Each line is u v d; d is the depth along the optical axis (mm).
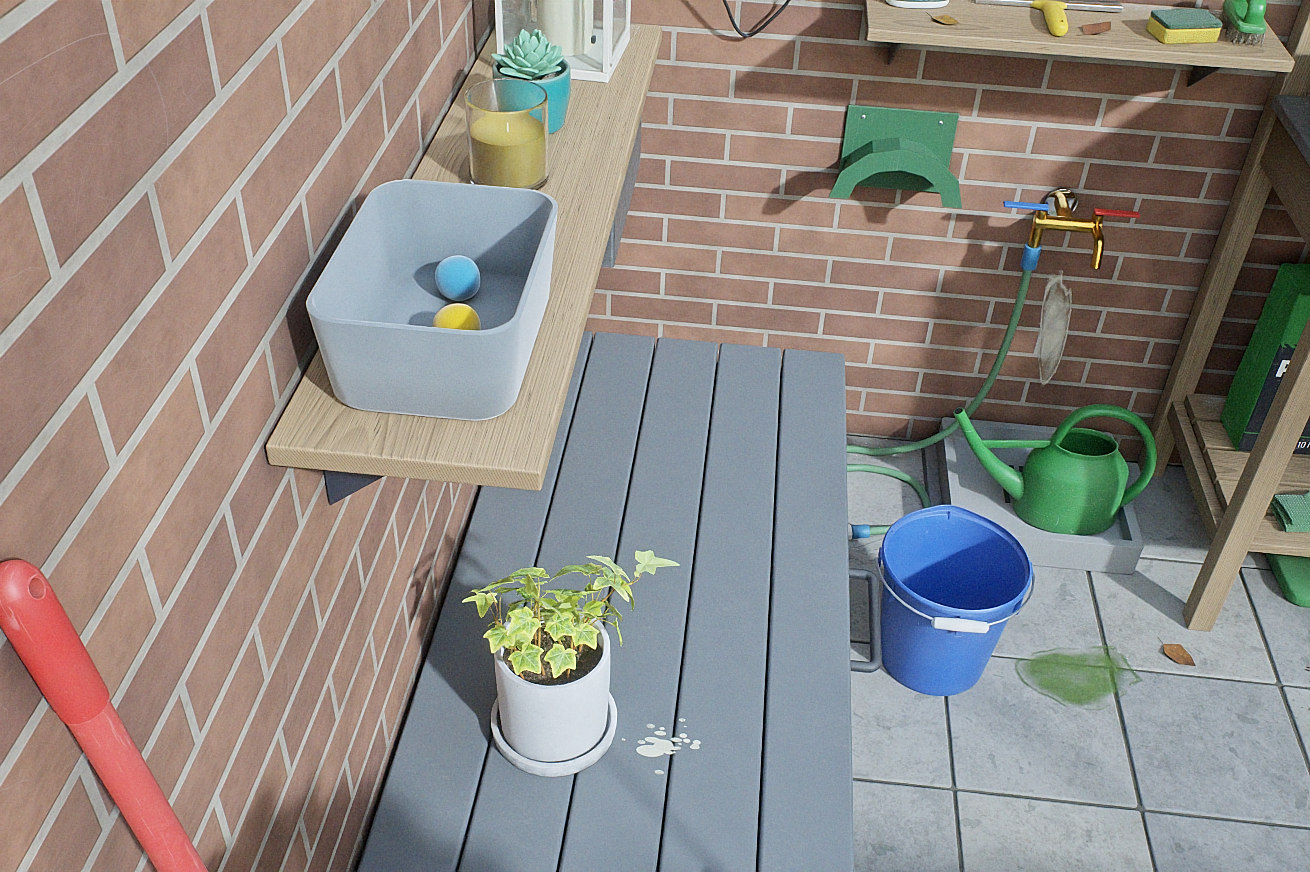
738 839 1342
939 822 2013
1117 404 2649
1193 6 2131
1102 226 2296
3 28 576
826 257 2505
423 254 1117
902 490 2634
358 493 1202
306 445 943
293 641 1055
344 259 997
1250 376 2366
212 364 840
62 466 663
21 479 626
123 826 773
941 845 1980
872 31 2003
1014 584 2165
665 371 1991
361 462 941
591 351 2027
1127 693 2231
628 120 1393
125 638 753
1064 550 2437
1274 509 2287
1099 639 2329
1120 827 2017
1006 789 2066
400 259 1113
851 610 2364
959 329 2576
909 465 2698
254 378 916
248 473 922
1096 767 2106
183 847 734
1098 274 2464
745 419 1903
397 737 1446
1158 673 2276
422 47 1278
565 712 1340
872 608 1621
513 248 1105
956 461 2657
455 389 946
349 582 1200
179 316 784
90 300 676
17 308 608
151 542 775
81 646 639
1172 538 2549
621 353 2025
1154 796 2065
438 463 935
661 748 1429
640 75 1488
